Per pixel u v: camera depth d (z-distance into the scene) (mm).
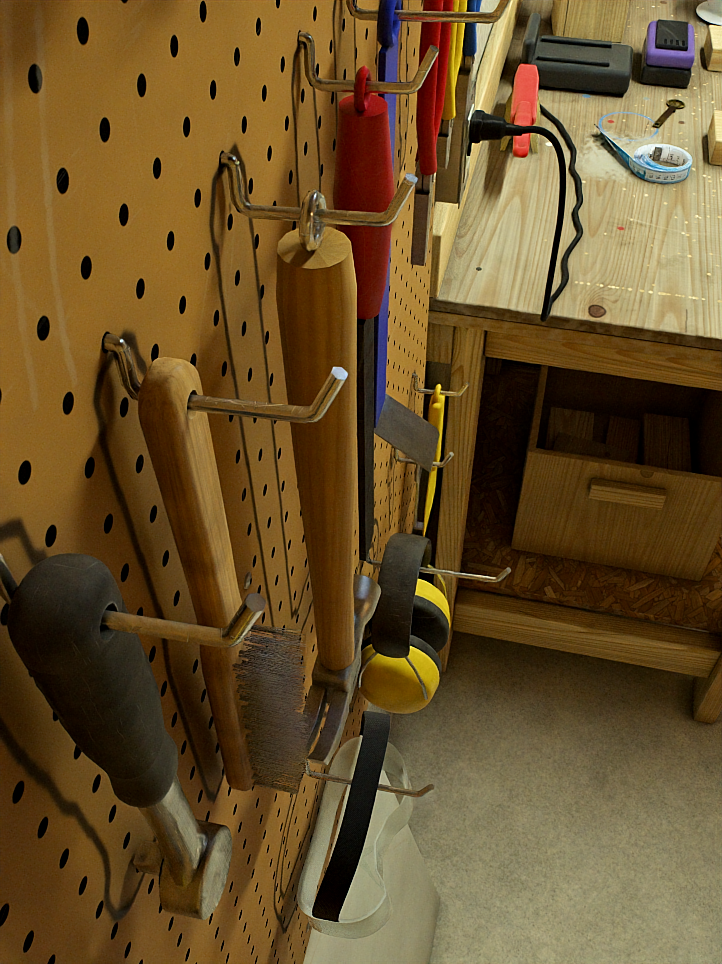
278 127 389
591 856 1570
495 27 1409
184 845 323
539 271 1151
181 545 314
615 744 1703
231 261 359
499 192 1269
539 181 1287
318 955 986
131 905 365
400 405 675
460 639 1851
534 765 1677
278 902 700
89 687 229
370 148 415
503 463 1867
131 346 281
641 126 1388
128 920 367
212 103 313
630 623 1640
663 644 1620
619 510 1586
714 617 1626
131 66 252
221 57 314
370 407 554
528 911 1512
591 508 1598
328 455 414
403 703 887
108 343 263
